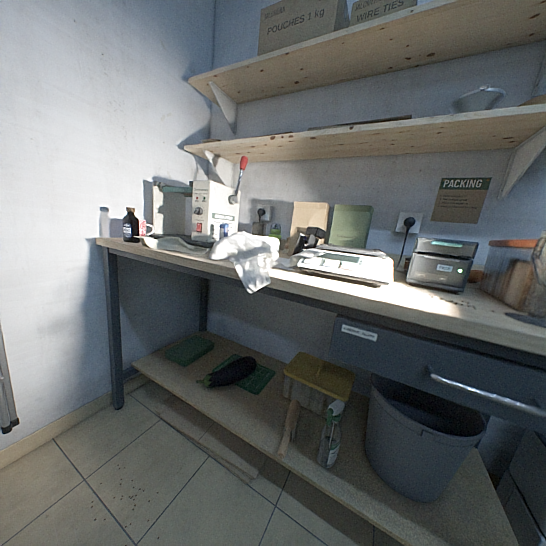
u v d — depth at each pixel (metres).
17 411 0.851
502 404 0.371
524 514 0.712
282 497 0.843
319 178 1.104
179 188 0.996
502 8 0.622
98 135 0.898
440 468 0.629
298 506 0.820
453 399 0.404
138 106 1.005
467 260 0.528
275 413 0.960
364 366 0.474
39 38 0.713
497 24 0.668
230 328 1.552
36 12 0.697
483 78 0.780
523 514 0.716
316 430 0.899
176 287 1.408
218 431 1.048
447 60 0.816
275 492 0.856
